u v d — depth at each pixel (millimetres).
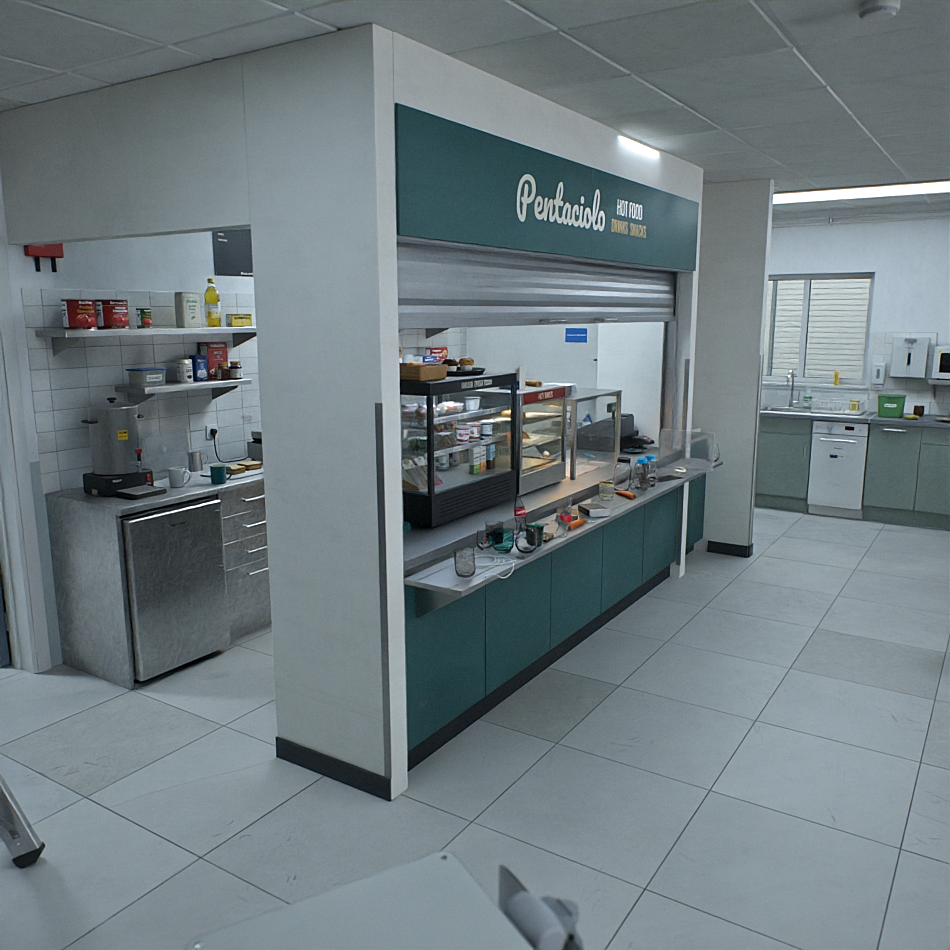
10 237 3893
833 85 3389
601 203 4084
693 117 3911
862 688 4056
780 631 4780
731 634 4738
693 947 2406
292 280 2975
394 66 2721
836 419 7199
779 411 7899
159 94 3191
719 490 6244
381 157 2713
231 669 4286
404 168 2795
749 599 5312
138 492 4089
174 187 3230
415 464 3679
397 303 2859
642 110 3773
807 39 2792
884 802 3114
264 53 2874
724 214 5901
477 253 3462
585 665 4326
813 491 7425
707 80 3287
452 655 3448
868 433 7153
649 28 2682
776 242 7813
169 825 2983
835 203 7038
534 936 1256
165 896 2620
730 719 3750
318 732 3291
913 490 6999
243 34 2732
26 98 3544
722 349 6062
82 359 4277
